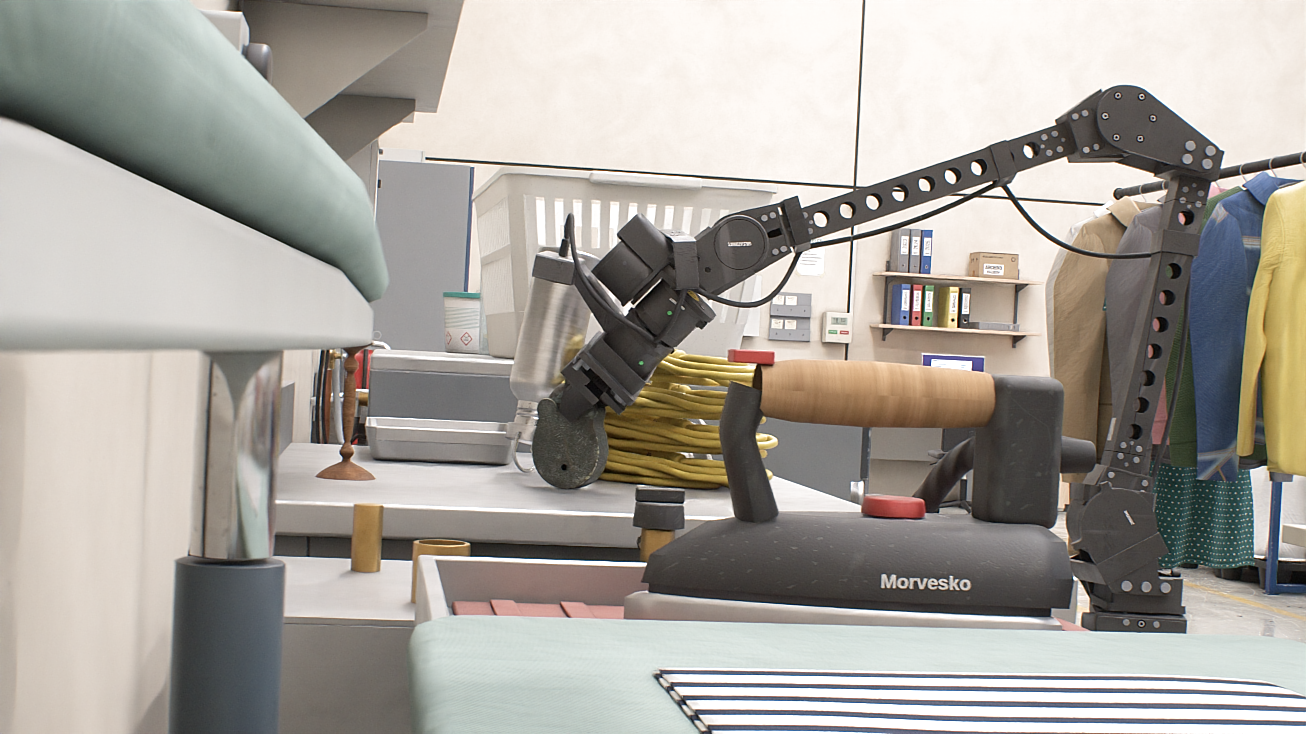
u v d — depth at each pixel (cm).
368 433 200.9
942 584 88.4
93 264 14.0
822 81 1354.3
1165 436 174.5
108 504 95.4
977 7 1372.7
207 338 20.0
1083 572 173.4
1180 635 81.1
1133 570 168.2
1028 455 92.2
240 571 65.4
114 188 14.6
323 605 113.2
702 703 58.0
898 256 1339.9
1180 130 168.3
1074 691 63.3
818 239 1355.1
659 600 90.1
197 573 65.4
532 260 247.2
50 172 12.7
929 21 1366.8
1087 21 1386.7
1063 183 1385.1
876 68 1360.7
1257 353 384.2
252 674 65.8
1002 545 89.3
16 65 12.0
